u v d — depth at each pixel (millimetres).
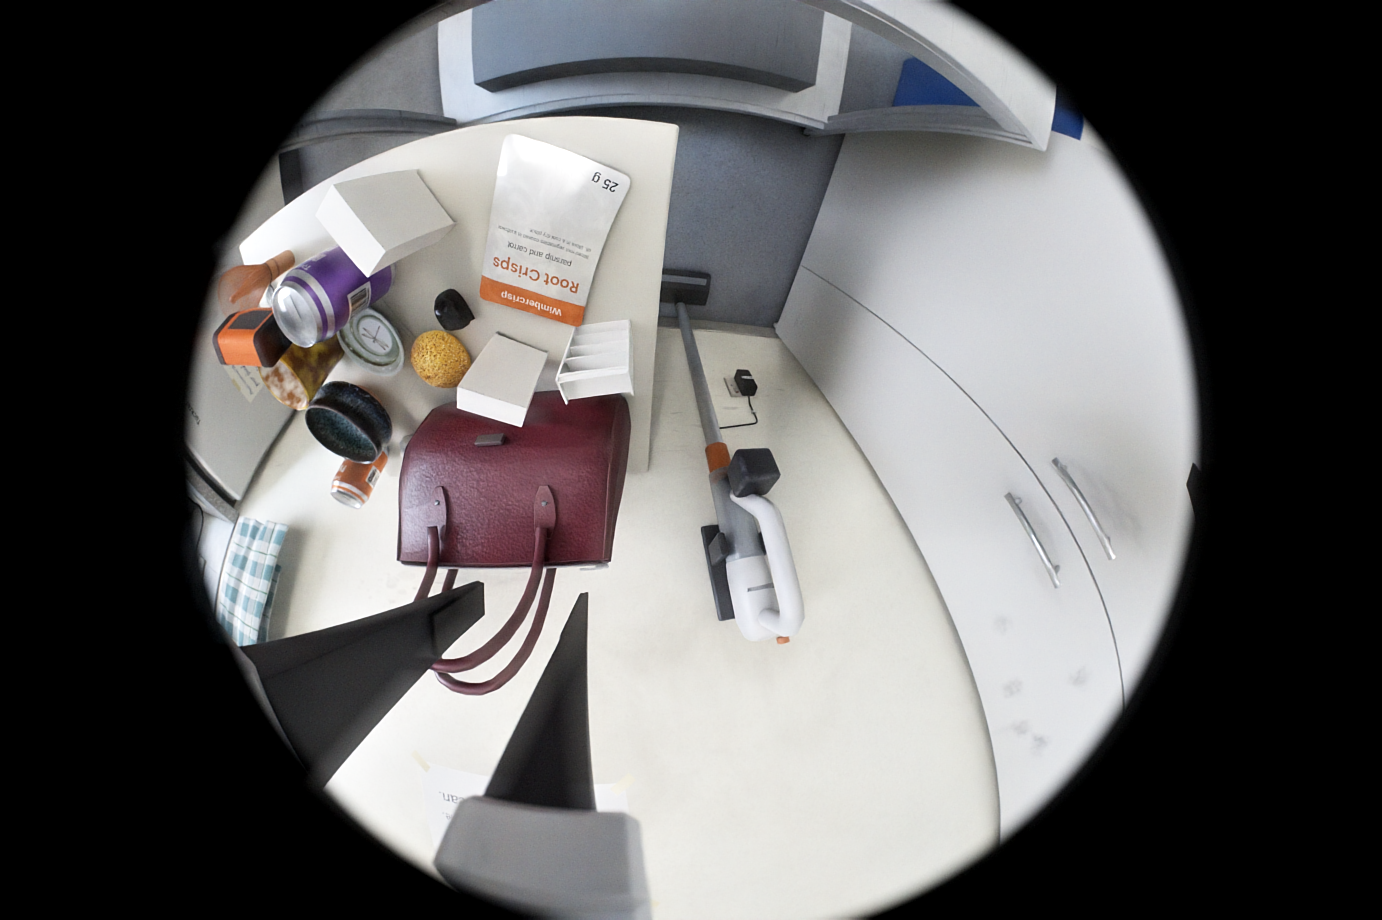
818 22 177
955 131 193
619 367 208
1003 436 308
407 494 208
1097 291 122
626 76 321
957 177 275
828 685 306
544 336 261
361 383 228
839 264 654
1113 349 119
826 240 686
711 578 392
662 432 595
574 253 194
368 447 257
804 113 412
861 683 307
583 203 165
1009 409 296
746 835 155
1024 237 207
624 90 347
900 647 346
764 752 240
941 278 382
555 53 211
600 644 313
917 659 330
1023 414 273
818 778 211
